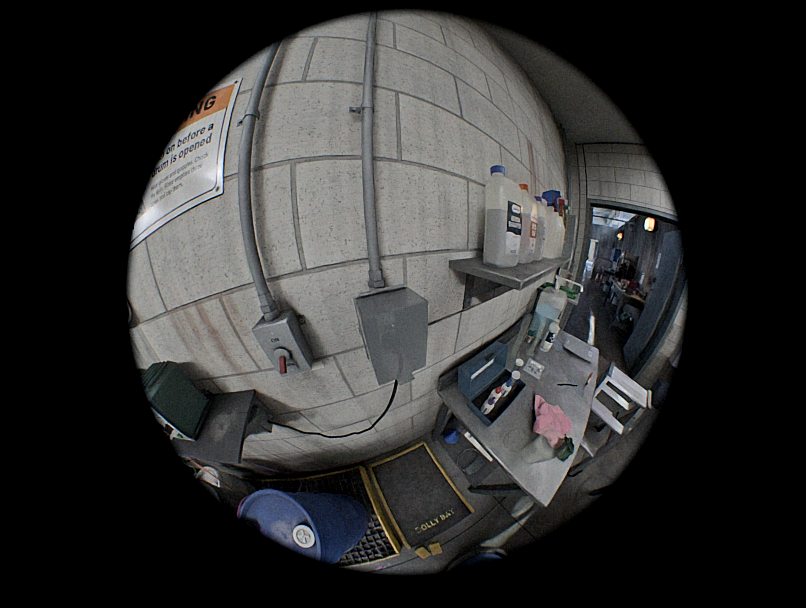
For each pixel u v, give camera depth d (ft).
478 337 1.981
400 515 1.010
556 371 1.517
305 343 0.817
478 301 1.642
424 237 1.034
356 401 1.299
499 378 1.700
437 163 0.860
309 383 0.976
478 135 0.889
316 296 0.822
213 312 0.471
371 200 0.685
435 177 0.898
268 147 0.374
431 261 1.134
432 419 2.604
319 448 1.358
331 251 0.782
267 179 0.456
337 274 0.844
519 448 0.796
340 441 1.489
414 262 1.067
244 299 0.587
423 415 2.245
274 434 0.920
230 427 0.349
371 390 1.335
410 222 0.945
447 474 1.877
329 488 1.257
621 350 2.763
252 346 0.671
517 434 0.948
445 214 1.046
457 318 1.546
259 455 0.853
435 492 1.493
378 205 0.811
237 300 0.561
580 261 3.835
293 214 0.607
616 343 3.305
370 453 2.143
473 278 1.427
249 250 0.470
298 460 1.269
